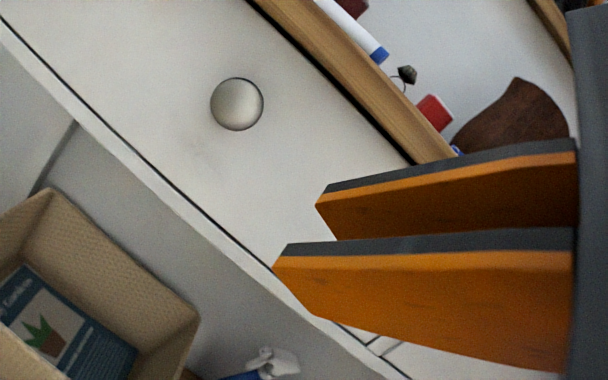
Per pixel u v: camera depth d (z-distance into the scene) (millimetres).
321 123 238
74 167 619
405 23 526
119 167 616
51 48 226
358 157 245
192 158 249
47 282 616
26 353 365
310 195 254
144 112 239
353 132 239
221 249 270
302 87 231
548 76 538
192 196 258
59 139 556
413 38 533
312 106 235
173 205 260
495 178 59
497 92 552
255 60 227
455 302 54
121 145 247
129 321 654
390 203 78
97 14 218
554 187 53
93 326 619
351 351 298
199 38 223
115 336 642
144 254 670
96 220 652
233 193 256
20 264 592
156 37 223
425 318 62
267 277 277
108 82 233
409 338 72
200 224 264
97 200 638
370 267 60
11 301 517
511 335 52
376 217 84
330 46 208
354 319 79
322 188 252
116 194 633
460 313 55
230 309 702
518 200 59
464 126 481
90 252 614
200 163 250
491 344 57
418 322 65
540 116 414
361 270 62
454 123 572
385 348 297
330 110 235
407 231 81
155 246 663
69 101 238
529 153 56
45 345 514
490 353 59
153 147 247
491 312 51
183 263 672
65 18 219
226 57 227
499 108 449
